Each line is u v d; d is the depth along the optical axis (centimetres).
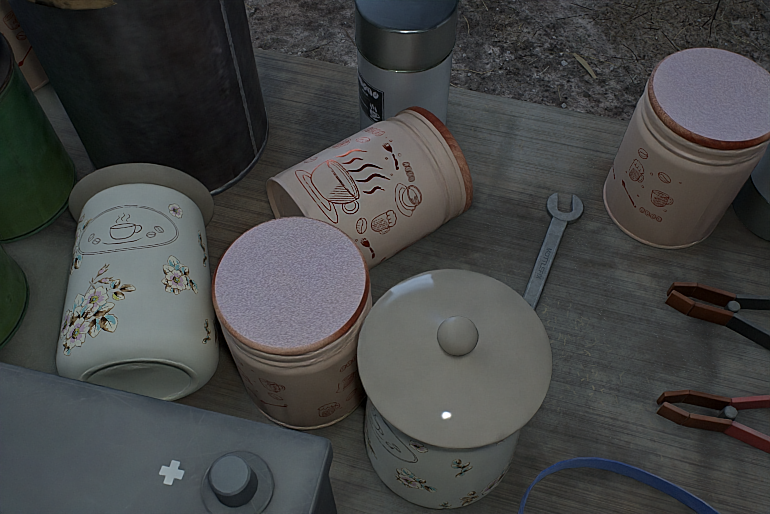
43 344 58.6
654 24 188.8
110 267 50.2
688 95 54.3
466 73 179.8
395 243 57.2
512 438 44.5
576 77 179.1
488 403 39.4
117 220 52.5
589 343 58.7
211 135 60.6
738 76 55.3
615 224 64.7
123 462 33.7
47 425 34.6
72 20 48.5
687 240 62.2
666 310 60.2
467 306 42.2
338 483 53.0
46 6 47.9
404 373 40.3
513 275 62.0
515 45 184.9
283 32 187.5
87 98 55.1
